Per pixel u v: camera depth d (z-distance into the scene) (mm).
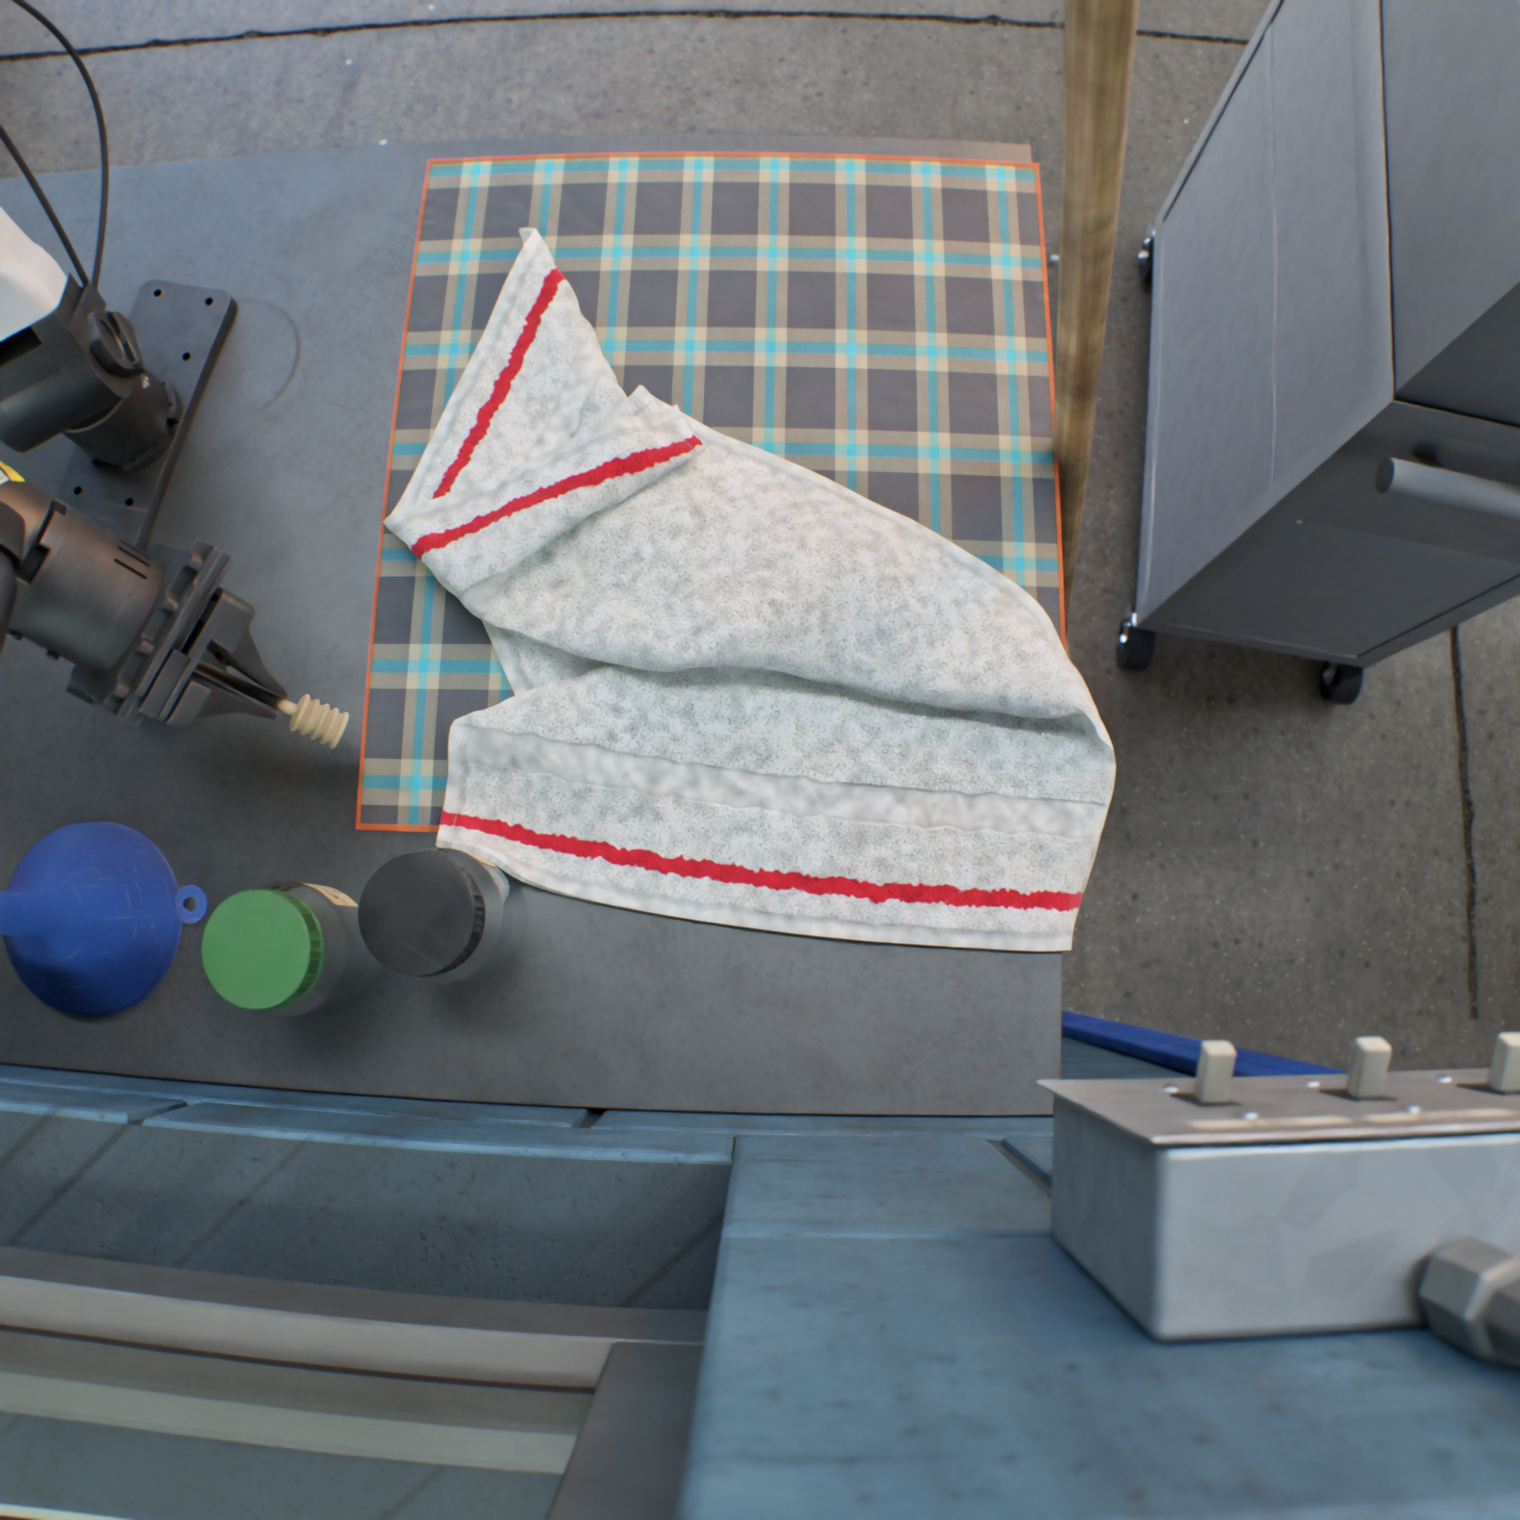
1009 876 630
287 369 682
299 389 680
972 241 688
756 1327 266
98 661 454
